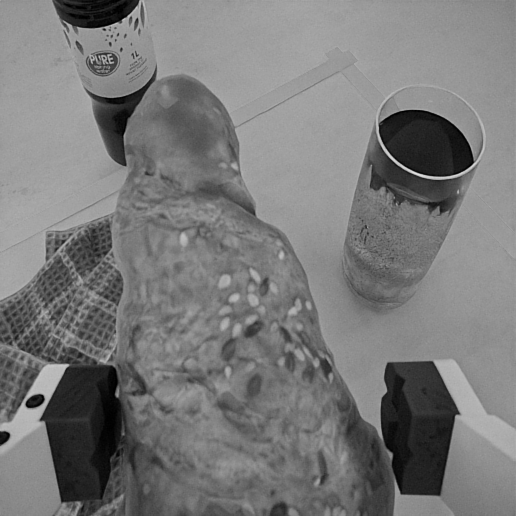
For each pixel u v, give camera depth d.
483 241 0.392
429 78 0.483
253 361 0.088
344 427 0.093
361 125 0.454
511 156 0.434
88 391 0.092
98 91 0.361
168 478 0.085
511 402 0.331
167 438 0.087
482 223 0.400
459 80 0.481
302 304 0.098
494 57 0.495
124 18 0.325
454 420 0.087
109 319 0.349
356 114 0.461
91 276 0.362
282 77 0.487
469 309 0.364
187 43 0.513
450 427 0.088
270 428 0.086
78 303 0.352
